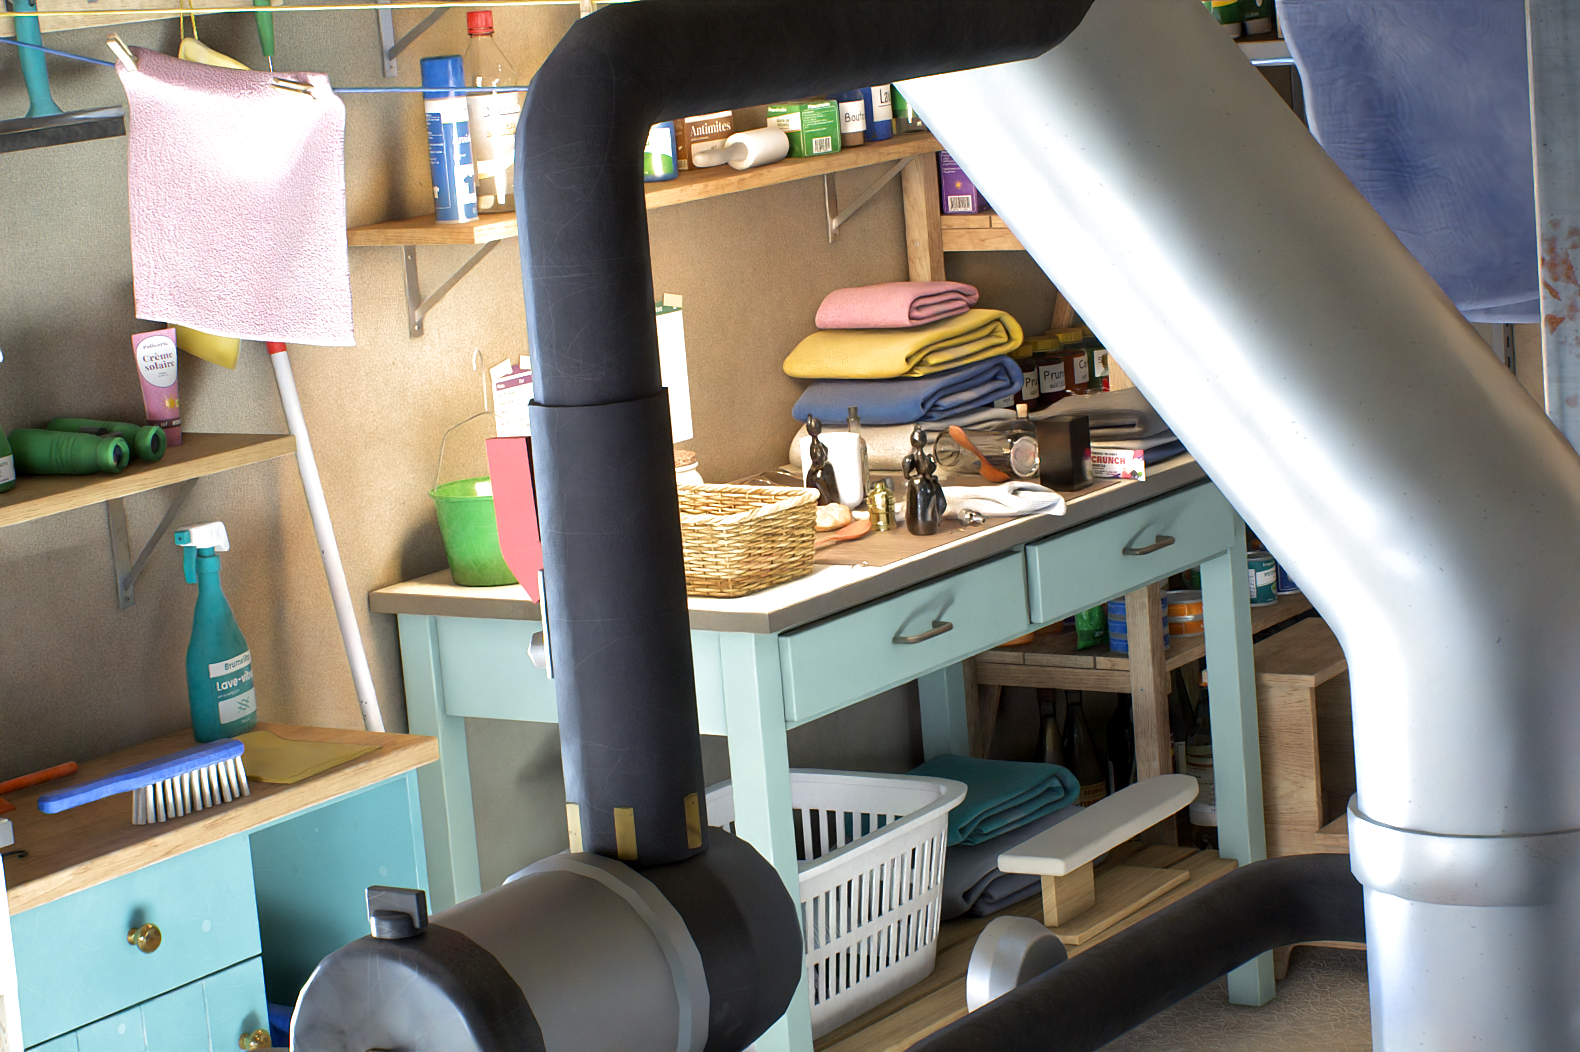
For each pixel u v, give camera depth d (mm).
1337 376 1608
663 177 5372
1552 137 1871
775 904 1336
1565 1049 1614
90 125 4570
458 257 5223
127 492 4441
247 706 4746
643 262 1293
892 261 6095
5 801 4447
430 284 5176
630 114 1284
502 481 1336
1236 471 1642
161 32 4745
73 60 4625
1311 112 2981
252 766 4535
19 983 4120
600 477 1288
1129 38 1652
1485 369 1625
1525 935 1605
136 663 4742
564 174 1275
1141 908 5626
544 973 1238
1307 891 1909
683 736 1314
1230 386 1626
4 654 4561
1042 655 6169
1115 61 1649
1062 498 5267
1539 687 1587
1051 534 5908
